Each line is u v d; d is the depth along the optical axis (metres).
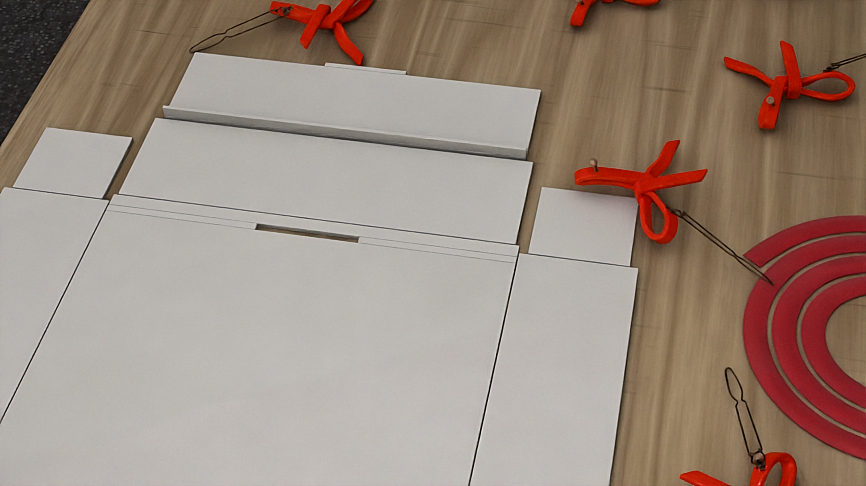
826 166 0.663
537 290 0.613
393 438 0.563
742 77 0.708
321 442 0.563
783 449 0.556
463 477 0.549
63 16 2.138
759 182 0.657
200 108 0.702
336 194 0.658
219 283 0.622
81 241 0.643
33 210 0.657
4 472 0.558
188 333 0.603
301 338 0.599
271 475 0.553
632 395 0.576
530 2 0.755
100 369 0.592
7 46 2.093
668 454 0.556
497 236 0.636
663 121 0.688
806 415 0.565
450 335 0.598
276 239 0.639
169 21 0.755
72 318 0.611
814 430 0.560
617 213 0.643
